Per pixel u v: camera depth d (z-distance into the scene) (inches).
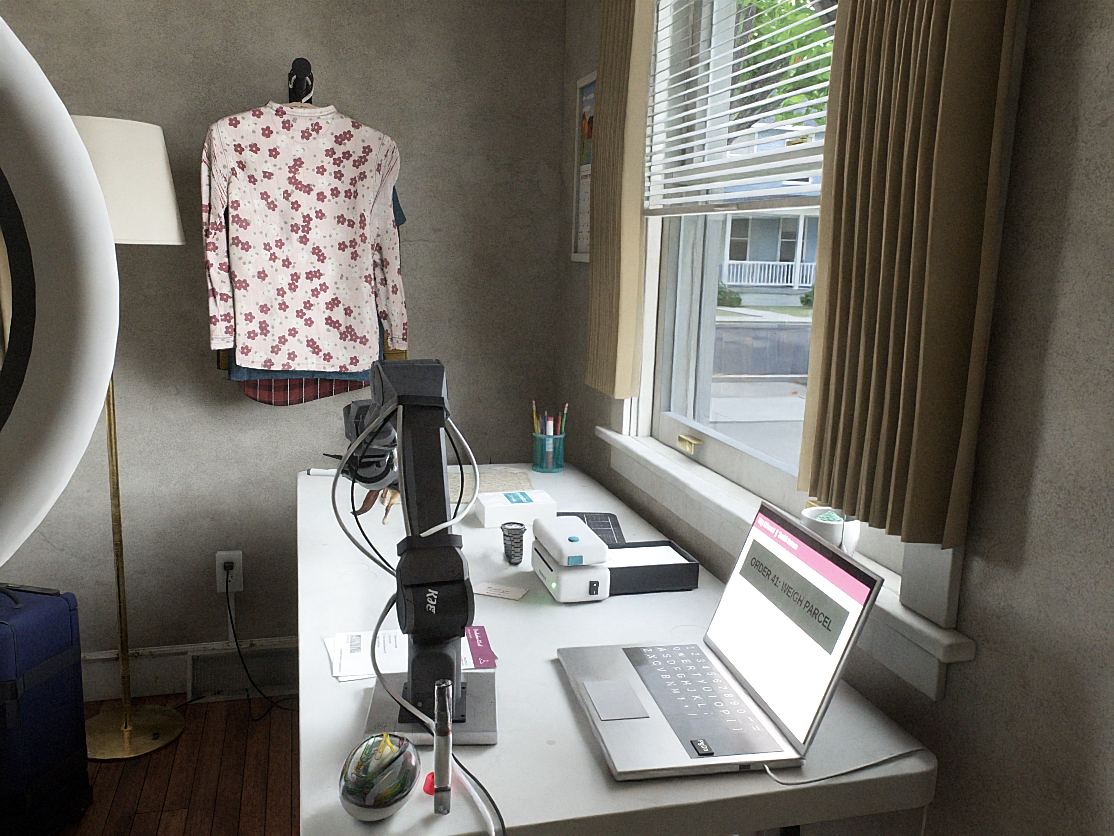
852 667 52.59
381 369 45.59
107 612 103.62
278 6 96.76
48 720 77.15
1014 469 40.43
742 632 49.18
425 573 43.17
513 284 108.66
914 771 41.26
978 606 42.74
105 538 102.10
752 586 49.82
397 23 100.06
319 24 98.08
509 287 108.60
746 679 47.33
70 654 79.03
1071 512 37.52
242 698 105.78
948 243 39.89
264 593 107.80
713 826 38.85
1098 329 36.10
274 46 97.36
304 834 35.55
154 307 99.02
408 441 44.08
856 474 46.01
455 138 103.86
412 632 43.12
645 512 83.48
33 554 100.49
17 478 23.04
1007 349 40.69
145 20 93.86
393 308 92.45
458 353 108.48
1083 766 37.24
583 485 88.54
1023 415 39.87
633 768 39.72
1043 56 38.50
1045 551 38.86
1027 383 39.62
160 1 93.89
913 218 41.73
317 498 81.26
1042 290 38.74
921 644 43.93
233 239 87.38
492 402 110.65
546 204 107.92
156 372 100.28
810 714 41.43
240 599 107.21
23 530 23.43
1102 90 35.75
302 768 39.94
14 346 23.64
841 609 41.90
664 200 76.31
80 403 24.15
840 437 47.00
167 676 106.05
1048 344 38.49
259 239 87.95
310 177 88.51
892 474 42.95
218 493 104.34
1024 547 39.97
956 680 44.28
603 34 81.87
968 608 43.38
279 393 97.05
